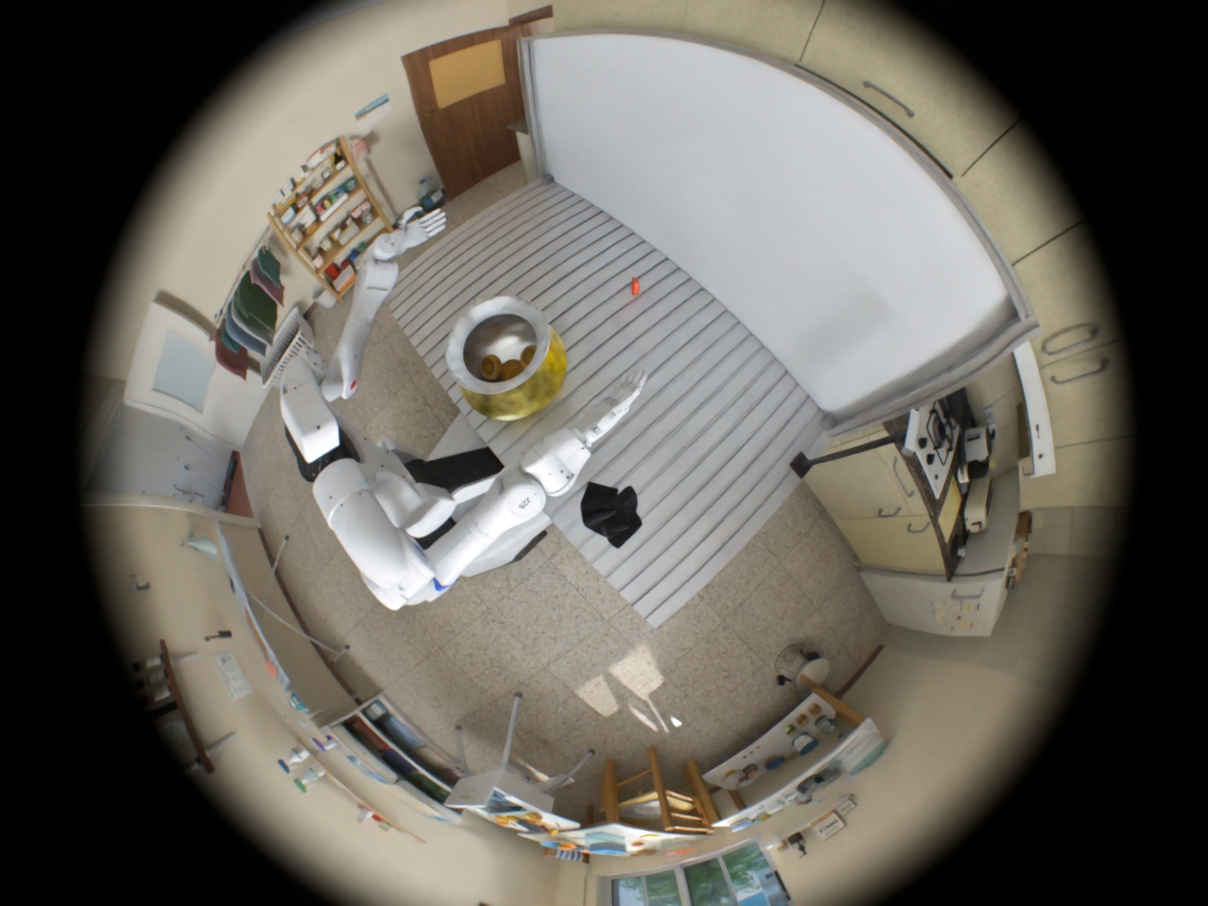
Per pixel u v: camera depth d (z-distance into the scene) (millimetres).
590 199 1131
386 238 630
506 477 699
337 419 520
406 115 891
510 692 1495
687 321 1073
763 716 1458
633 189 920
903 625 1250
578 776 1385
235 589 665
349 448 505
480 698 1481
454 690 1484
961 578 648
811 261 646
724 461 991
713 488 978
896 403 652
